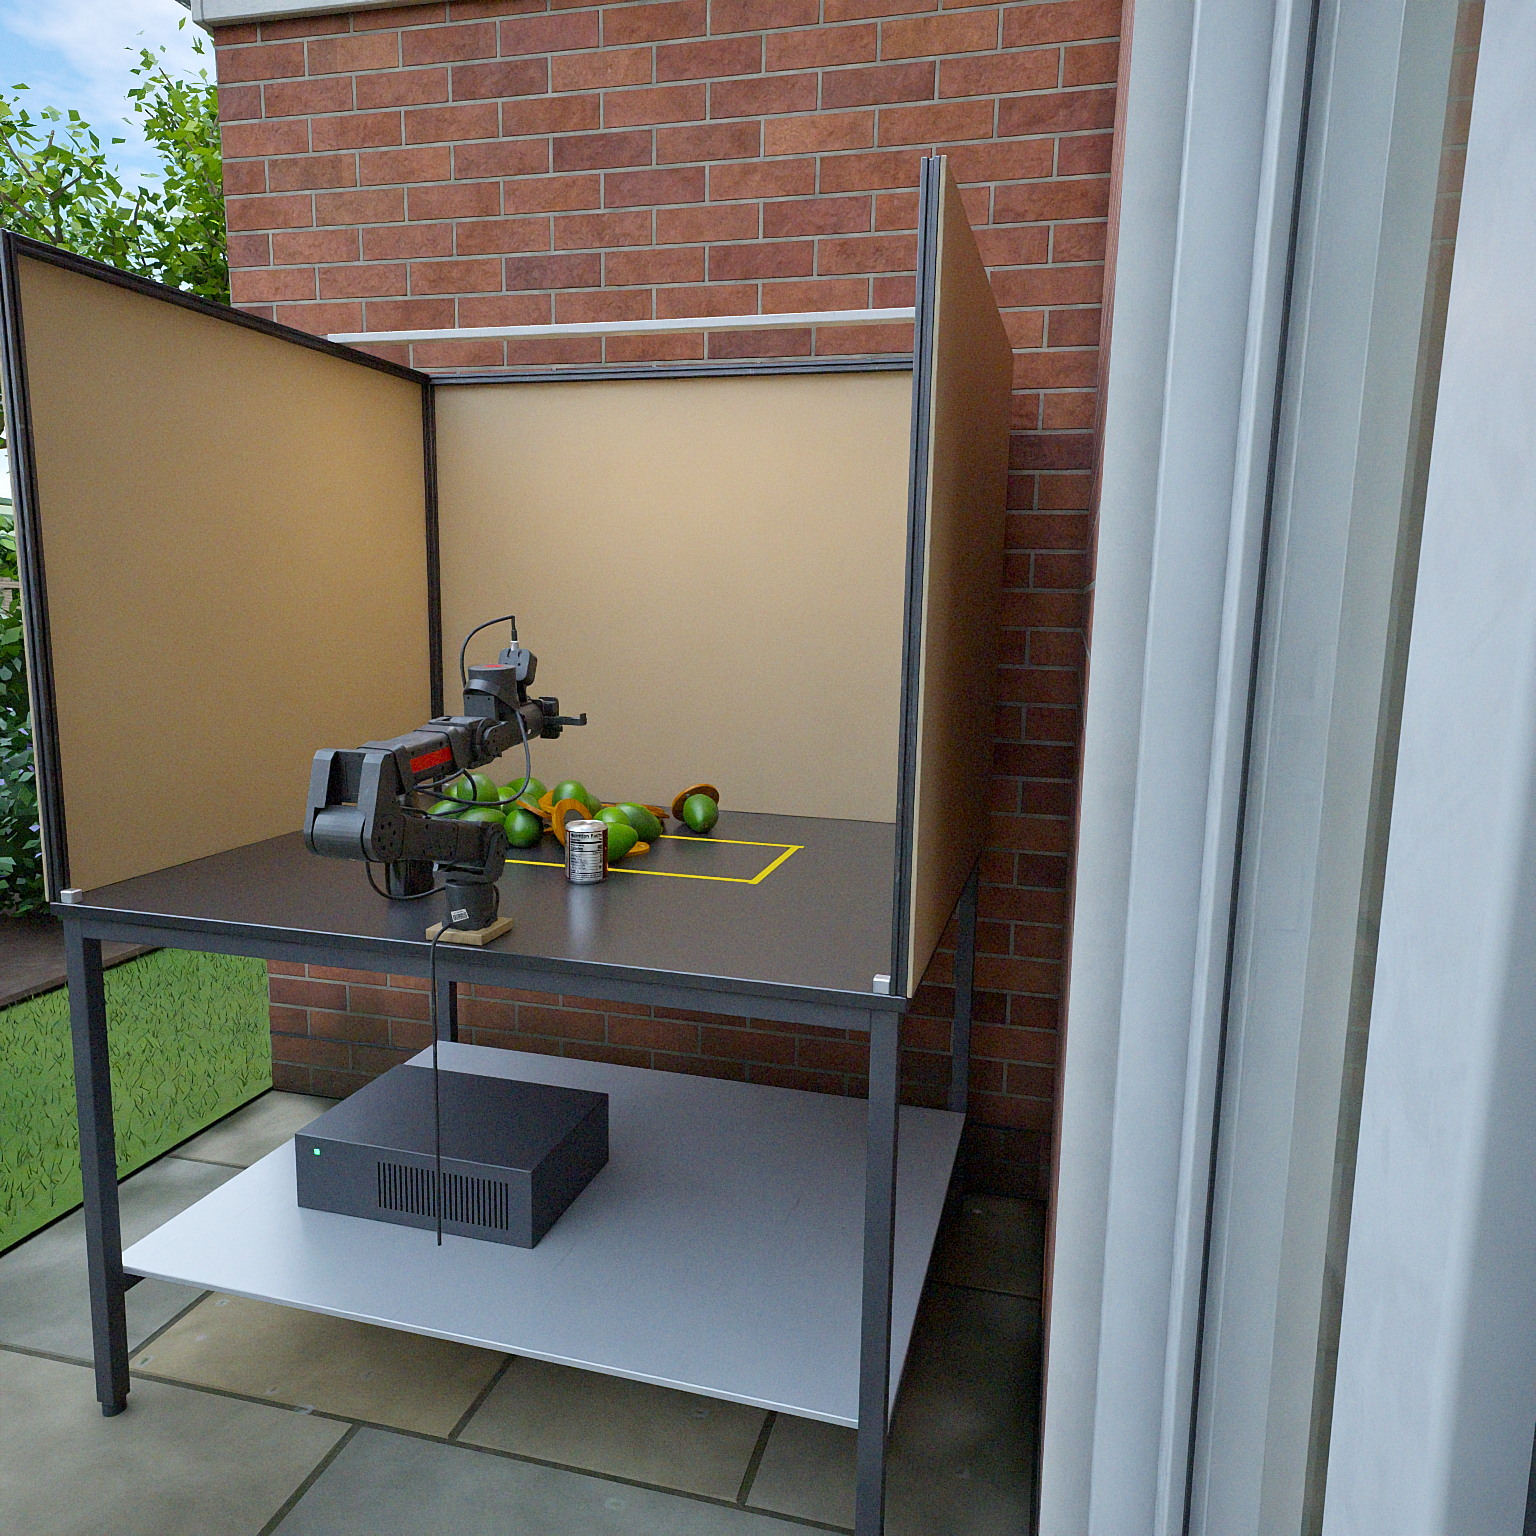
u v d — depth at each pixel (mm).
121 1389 1757
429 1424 1742
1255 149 981
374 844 1223
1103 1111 1186
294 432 2052
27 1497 1601
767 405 2244
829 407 2212
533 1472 1651
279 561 2033
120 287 1682
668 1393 1815
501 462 2415
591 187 2340
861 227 2218
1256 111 977
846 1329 1619
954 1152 2136
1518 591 211
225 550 1908
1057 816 2287
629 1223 1877
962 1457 1695
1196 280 1007
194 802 1875
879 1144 1346
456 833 1411
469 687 1487
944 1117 2278
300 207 2509
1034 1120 2391
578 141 2333
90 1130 1680
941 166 1162
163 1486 1621
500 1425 1741
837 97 2195
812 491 2244
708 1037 2553
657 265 2329
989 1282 2123
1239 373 1009
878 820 2304
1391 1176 266
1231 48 975
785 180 2242
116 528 1697
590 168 2335
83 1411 1764
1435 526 262
